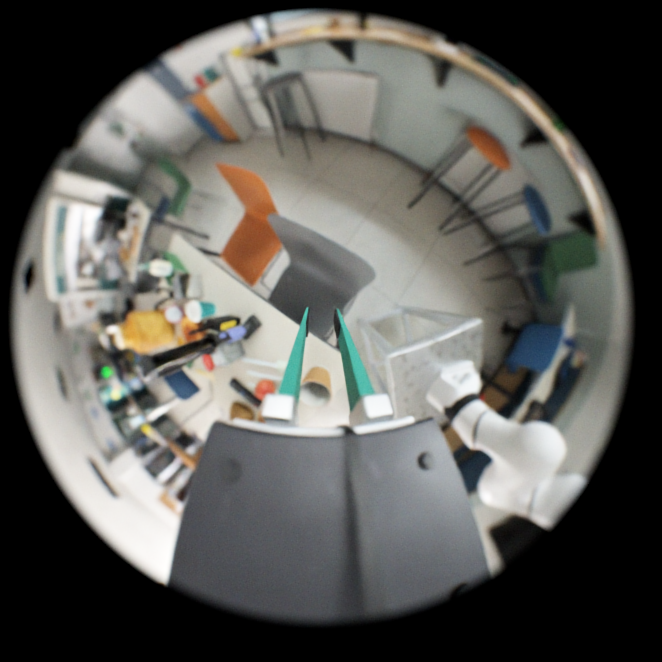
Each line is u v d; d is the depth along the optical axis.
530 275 0.386
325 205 0.978
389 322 1.083
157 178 1.135
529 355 0.348
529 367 0.319
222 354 0.361
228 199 1.071
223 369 0.510
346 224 0.989
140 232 0.503
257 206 0.516
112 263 0.732
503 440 0.079
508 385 0.681
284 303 0.719
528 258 0.378
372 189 0.886
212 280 0.440
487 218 0.526
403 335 1.082
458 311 0.958
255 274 0.712
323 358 0.425
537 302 0.397
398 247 0.961
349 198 0.936
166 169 0.416
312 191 0.964
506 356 0.578
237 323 0.426
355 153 0.811
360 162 0.832
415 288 0.999
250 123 0.641
